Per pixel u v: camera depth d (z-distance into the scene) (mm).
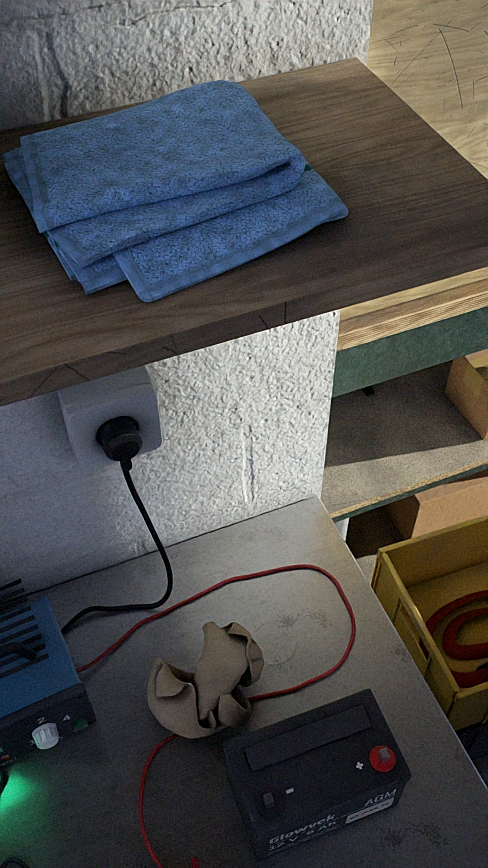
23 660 833
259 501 1029
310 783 745
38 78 554
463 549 1498
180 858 792
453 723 1327
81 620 954
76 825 812
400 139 554
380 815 815
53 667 827
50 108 571
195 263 460
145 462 888
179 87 597
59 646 842
